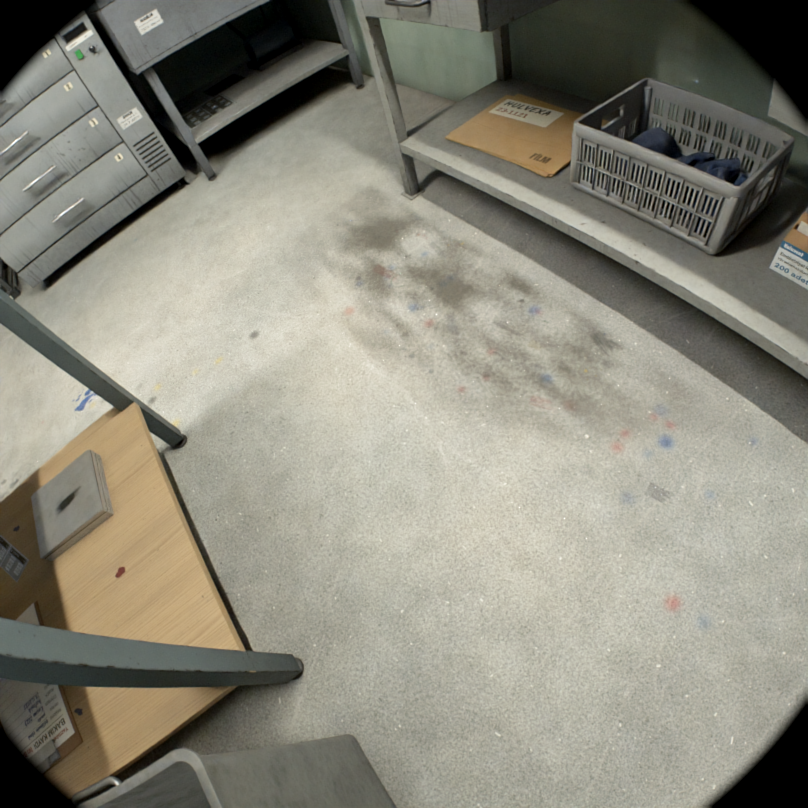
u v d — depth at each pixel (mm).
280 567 965
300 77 1908
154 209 2005
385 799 671
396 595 876
